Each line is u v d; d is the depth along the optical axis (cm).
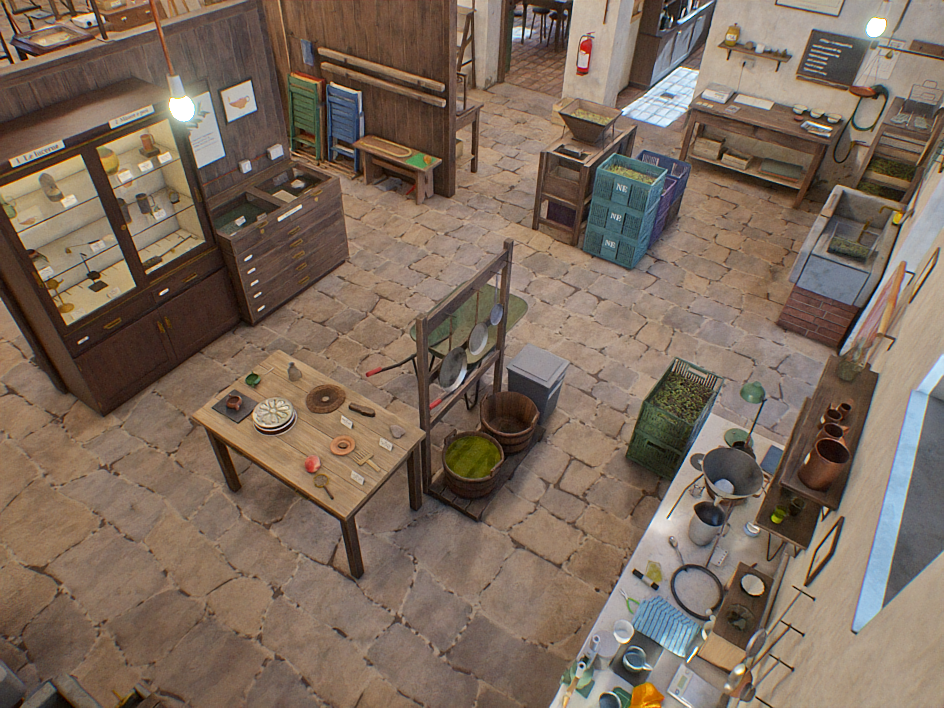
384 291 593.9
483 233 666.3
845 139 705.0
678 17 947.0
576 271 624.2
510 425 466.7
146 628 369.4
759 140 755.7
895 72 646.4
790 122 686.4
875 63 650.7
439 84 625.8
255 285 529.1
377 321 564.1
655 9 869.5
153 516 420.9
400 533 417.4
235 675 352.8
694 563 311.9
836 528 230.0
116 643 363.4
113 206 414.2
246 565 398.7
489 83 930.5
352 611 380.1
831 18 650.6
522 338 554.0
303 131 771.9
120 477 441.8
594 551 412.4
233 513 424.3
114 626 369.7
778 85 711.7
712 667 277.4
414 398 500.9
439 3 582.6
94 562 397.0
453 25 594.0
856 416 286.0
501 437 435.0
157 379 506.0
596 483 449.8
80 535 409.7
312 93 712.9
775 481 296.3
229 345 537.0
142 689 335.5
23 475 440.3
